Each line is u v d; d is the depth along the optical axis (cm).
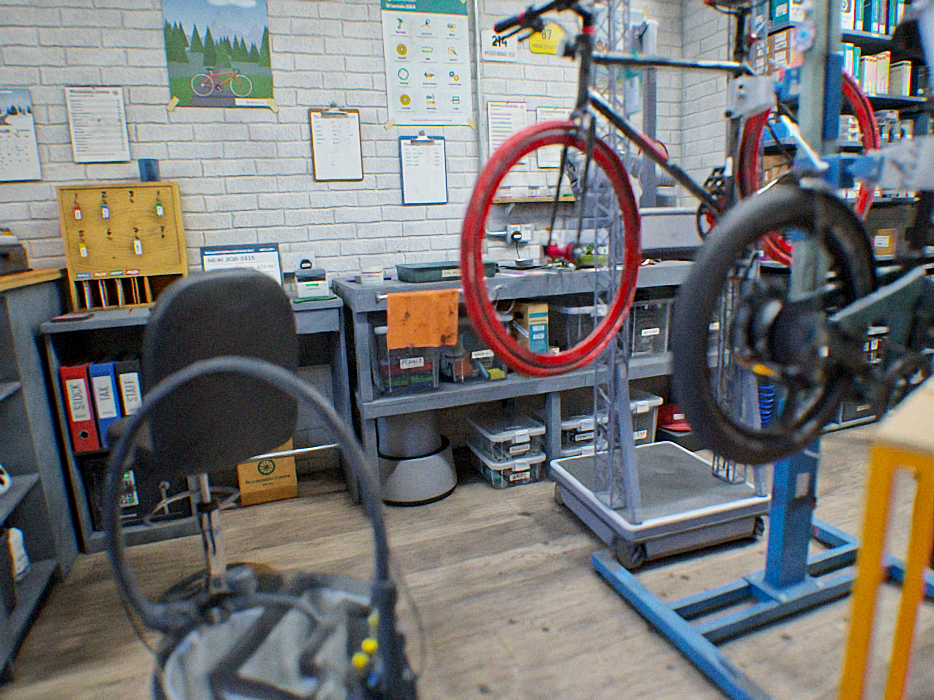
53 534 197.3
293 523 239.5
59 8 222.3
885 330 310.4
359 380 231.1
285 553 216.7
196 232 253.8
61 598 191.7
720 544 209.1
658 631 165.8
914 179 122.2
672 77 320.6
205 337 145.2
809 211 102.2
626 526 190.6
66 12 223.3
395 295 220.0
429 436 255.0
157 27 235.0
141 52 234.7
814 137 145.5
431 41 273.1
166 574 205.0
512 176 298.8
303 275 240.4
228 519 244.8
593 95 153.8
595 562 193.9
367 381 229.7
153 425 144.4
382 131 273.3
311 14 254.0
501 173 140.7
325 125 263.4
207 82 244.5
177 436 146.9
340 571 203.7
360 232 278.1
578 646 161.6
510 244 305.0
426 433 253.7
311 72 258.3
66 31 224.5
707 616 170.9
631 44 202.8
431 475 251.3
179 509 233.9
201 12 239.1
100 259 230.9
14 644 153.4
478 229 139.1
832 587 171.1
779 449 110.4
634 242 175.2
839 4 141.3
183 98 242.5
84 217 226.5
